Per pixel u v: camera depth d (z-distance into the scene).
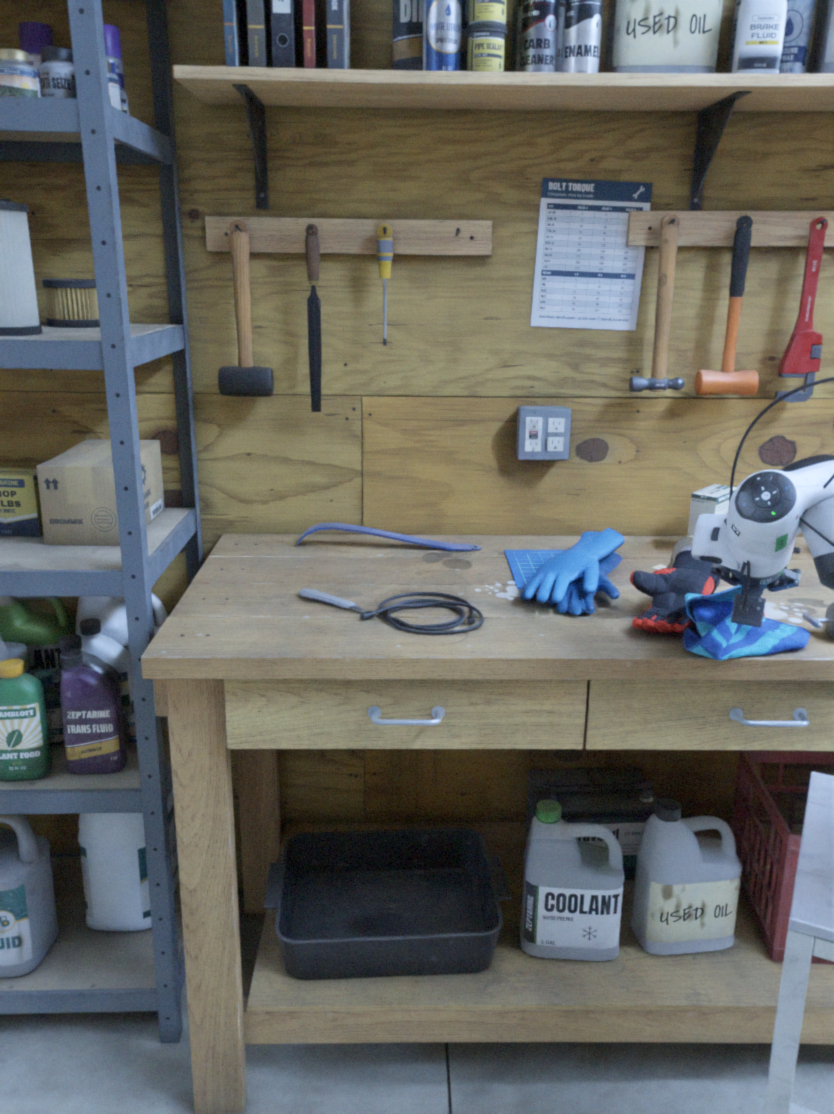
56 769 1.794
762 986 1.777
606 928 1.805
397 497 2.038
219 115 1.810
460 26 1.599
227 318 1.921
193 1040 1.684
